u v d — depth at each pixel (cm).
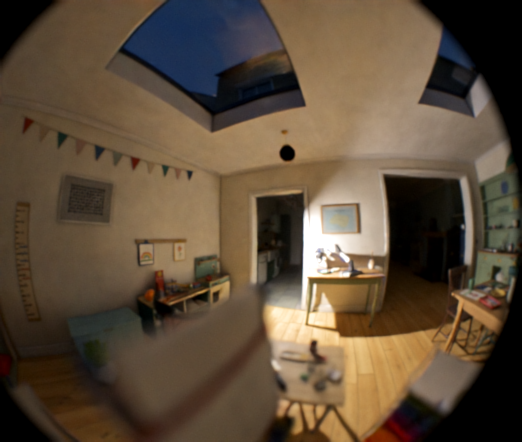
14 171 45.3
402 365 58.7
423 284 198.7
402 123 104.0
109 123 133.7
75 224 115.8
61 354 63.1
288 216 673.4
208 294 240.4
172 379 16.5
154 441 6.9
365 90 86.4
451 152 87.5
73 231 113.5
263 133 191.1
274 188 291.3
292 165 275.1
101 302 131.6
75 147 107.6
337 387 46.8
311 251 252.2
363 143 175.1
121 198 166.8
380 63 50.6
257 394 32.8
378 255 193.3
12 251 46.2
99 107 102.9
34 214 72.6
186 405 15.7
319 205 249.7
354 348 119.2
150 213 204.9
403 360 63.7
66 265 102.6
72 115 92.4
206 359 23.9
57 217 97.1
